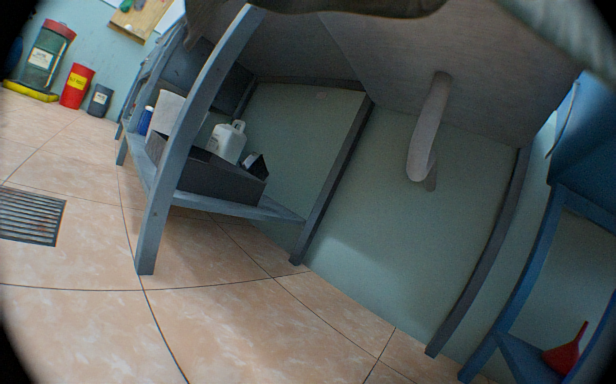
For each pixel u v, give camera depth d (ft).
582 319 0.990
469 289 1.658
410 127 2.503
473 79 0.985
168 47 2.552
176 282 1.328
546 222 1.259
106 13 3.998
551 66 0.529
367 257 2.494
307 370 1.115
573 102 0.979
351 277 2.543
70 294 0.635
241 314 1.389
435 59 1.023
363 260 2.511
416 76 1.282
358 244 2.585
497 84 0.890
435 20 0.754
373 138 2.744
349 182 2.809
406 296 2.160
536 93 0.732
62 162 1.598
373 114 2.805
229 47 1.077
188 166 1.500
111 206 1.640
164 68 2.761
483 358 1.291
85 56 4.217
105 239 1.206
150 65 2.757
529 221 1.602
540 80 0.644
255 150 3.921
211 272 1.704
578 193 1.101
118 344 0.629
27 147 1.201
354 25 1.069
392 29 0.966
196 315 1.147
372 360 1.425
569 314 1.109
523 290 1.266
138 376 0.558
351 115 2.985
